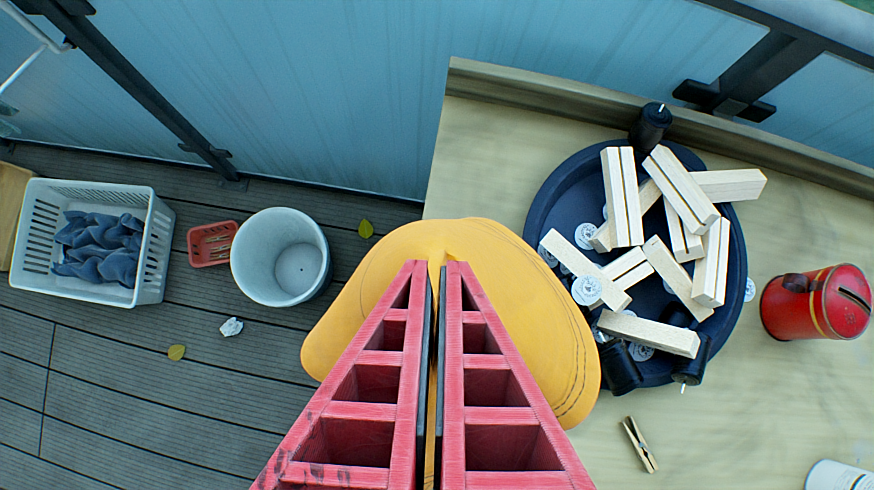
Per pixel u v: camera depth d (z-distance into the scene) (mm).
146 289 1391
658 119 514
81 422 1319
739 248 549
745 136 542
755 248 592
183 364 1365
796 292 509
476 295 93
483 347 90
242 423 1347
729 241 559
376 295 151
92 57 717
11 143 1440
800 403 562
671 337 488
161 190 1441
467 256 124
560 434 66
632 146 557
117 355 1359
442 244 121
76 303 1376
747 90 530
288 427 1352
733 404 560
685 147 566
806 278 486
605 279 502
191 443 1330
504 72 538
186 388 1355
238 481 1320
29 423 1306
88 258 1331
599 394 557
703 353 496
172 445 1326
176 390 1352
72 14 595
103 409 1330
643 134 532
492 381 79
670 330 491
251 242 1227
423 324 88
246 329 1389
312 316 1403
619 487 540
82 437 1312
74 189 1289
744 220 597
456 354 80
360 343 82
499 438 70
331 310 258
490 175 592
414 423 68
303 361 298
